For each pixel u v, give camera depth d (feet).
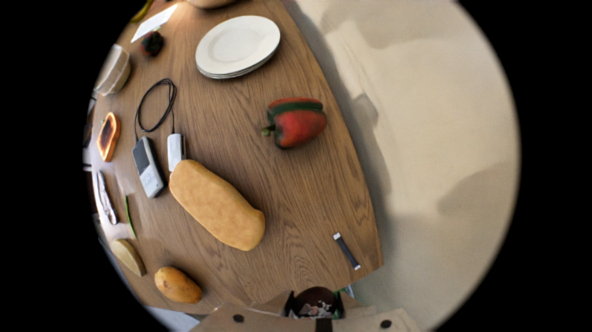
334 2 0.659
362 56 0.743
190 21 0.883
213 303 0.675
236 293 0.732
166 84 0.806
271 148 0.889
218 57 0.842
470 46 0.184
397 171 0.820
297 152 0.909
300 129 0.688
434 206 0.565
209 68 0.792
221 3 0.834
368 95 0.855
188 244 0.729
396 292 0.968
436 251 0.537
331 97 0.982
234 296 0.724
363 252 0.904
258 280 0.777
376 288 1.450
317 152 0.927
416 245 0.718
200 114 0.839
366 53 0.701
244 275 0.768
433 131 0.500
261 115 0.900
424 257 0.635
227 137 0.855
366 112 0.940
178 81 0.827
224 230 0.620
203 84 0.859
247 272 0.775
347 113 1.170
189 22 0.880
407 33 0.399
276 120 0.676
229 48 0.858
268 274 0.795
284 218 0.857
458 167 0.402
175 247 0.702
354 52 0.787
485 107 0.225
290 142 0.707
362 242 0.910
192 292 0.544
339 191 0.922
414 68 0.469
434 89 0.421
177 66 0.833
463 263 0.327
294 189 0.884
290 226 0.856
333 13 0.739
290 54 0.977
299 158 0.907
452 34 0.221
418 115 0.557
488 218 0.243
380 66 0.656
